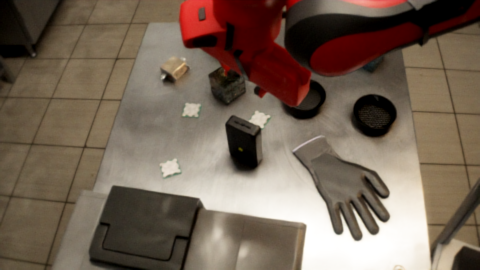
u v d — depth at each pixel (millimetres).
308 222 874
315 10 423
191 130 1024
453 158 1975
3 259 1793
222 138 1006
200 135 1014
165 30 1236
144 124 1042
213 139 1006
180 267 668
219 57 672
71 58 2518
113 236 703
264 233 710
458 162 1960
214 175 950
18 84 2422
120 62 2465
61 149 2131
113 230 710
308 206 895
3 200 1972
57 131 2199
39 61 2523
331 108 1039
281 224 718
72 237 720
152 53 1184
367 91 1064
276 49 587
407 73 2298
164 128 1032
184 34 555
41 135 2190
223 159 973
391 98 1047
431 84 2246
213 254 694
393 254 822
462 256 1450
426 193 1880
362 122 986
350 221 860
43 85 2402
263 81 643
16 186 2015
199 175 952
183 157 982
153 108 1070
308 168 940
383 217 861
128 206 735
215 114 1048
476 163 1950
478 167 1937
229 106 1060
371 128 971
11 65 2523
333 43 426
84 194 769
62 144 2148
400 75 1089
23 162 2097
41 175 2045
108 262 690
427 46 2412
